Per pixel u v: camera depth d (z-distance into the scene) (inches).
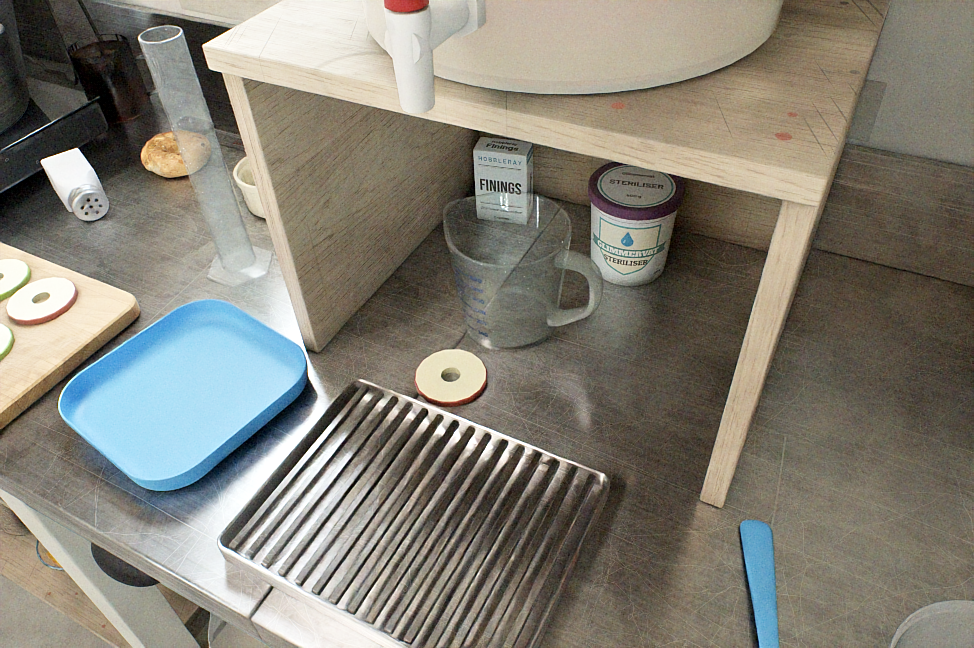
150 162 37.01
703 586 20.54
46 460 24.70
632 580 20.75
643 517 22.17
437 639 18.95
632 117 15.82
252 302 30.03
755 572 20.43
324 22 20.34
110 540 22.54
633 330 27.91
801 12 19.41
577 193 33.55
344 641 19.87
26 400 26.21
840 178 28.51
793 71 17.02
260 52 19.09
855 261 30.23
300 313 26.52
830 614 19.82
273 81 19.17
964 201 26.89
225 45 19.51
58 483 24.00
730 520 21.97
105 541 22.98
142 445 24.88
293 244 24.45
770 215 29.71
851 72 16.86
